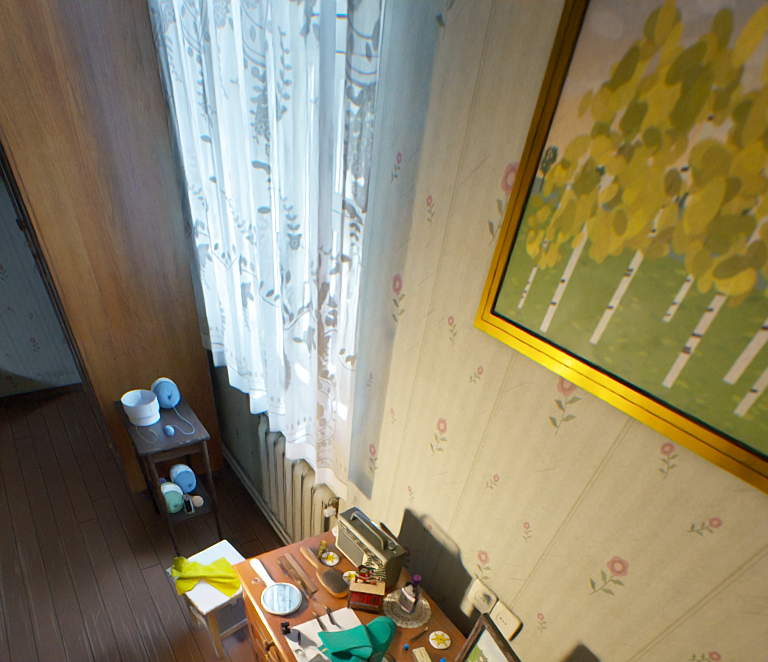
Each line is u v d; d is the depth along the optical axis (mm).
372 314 1155
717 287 552
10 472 2898
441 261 907
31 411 3348
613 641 878
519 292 778
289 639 1166
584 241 661
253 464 2566
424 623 1218
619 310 654
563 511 870
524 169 689
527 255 743
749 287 527
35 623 2193
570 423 791
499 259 780
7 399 3371
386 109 889
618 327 664
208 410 2528
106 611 2256
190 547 2556
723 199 520
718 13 473
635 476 727
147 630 2197
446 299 930
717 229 533
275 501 2443
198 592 1822
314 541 1394
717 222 531
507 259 773
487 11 669
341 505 1731
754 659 672
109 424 2322
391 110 880
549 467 861
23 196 1605
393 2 794
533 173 685
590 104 596
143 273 1933
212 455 2752
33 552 2479
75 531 2594
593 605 888
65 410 3377
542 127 648
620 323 659
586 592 891
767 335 529
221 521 2701
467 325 908
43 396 3464
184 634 2192
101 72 1489
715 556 668
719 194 521
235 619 2261
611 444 742
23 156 1537
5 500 2731
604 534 812
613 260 638
